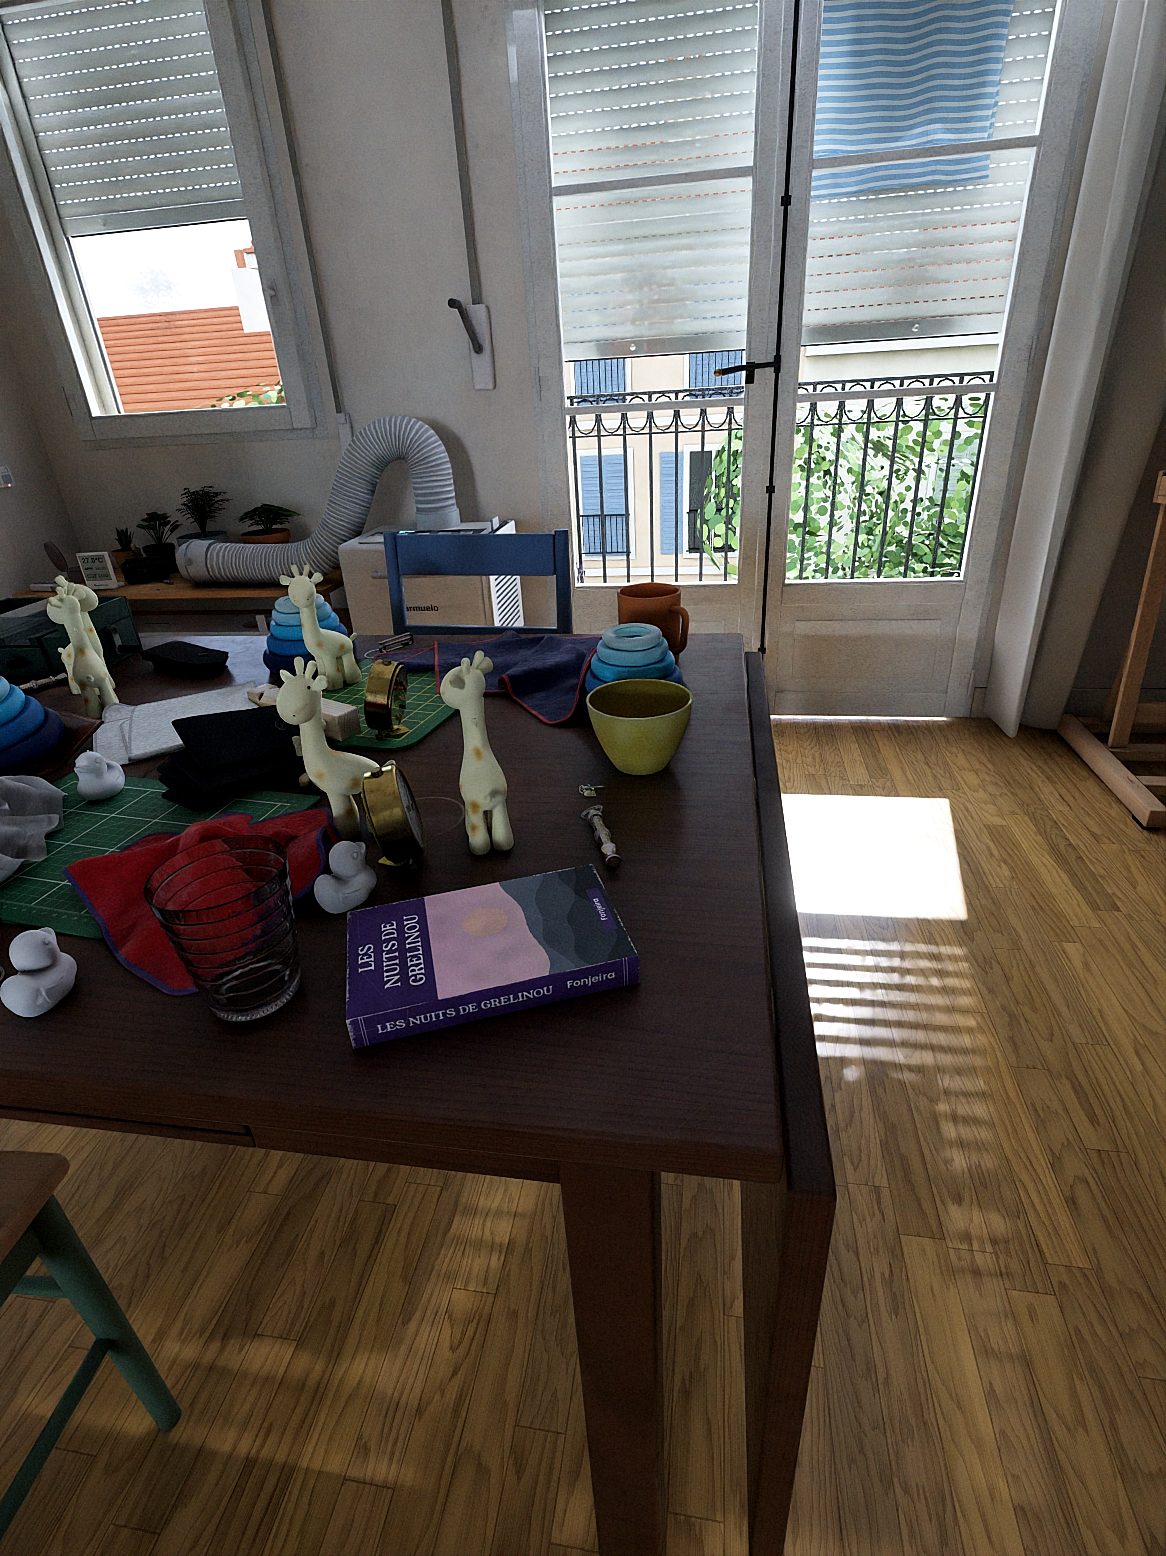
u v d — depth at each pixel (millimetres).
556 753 797
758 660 1092
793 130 1905
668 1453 869
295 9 1999
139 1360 856
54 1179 723
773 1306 450
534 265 2136
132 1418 929
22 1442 913
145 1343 1002
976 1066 1314
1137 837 1890
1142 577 2290
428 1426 905
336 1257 1087
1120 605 2335
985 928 1625
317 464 2532
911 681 2508
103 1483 874
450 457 2454
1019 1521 803
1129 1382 904
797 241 2015
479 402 2364
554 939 498
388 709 811
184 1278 1073
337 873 568
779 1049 474
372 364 2364
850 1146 1195
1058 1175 1134
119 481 2670
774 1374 469
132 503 2700
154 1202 1177
